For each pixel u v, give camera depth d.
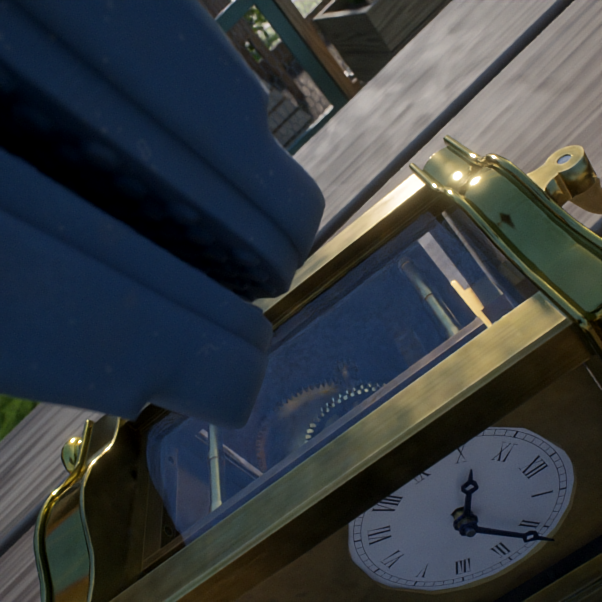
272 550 0.090
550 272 0.086
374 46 1.936
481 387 0.081
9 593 0.296
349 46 2.123
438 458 0.087
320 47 2.312
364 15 1.807
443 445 0.085
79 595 0.106
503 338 0.083
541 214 0.093
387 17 1.816
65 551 0.114
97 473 0.123
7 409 3.035
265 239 0.052
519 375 0.081
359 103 0.425
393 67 0.428
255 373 0.054
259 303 0.139
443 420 0.083
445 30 0.409
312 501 0.087
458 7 0.422
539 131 0.260
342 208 0.334
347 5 2.205
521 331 0.082
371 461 0.085
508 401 0.083
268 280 0.061
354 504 0.088
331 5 2.186
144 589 0.097
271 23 2.220
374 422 0.089
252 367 0.053
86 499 0.116
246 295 0.069
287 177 0.053
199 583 0.091
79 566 0.110
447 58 0.375
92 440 0.146
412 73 0.397
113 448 0.133
